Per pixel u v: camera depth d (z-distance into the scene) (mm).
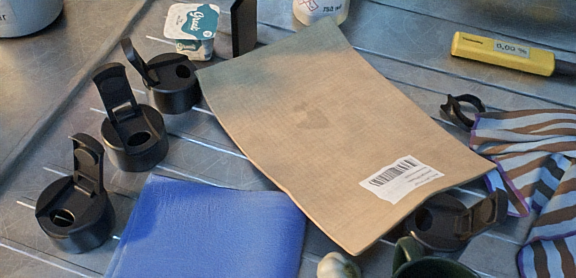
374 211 514
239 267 496
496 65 697
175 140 603
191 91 613
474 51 687
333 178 561
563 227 550
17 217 535
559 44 717
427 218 556
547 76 685
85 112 622
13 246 513
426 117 632
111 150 550
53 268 504
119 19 764
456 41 694
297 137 604
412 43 716
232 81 634
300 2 704
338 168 572
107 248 519
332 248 530
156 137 563
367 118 627
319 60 681
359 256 526
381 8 759
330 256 486
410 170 561
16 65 700
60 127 607
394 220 499
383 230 492
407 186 535
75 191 515
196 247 510
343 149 594
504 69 693
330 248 530
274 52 673
